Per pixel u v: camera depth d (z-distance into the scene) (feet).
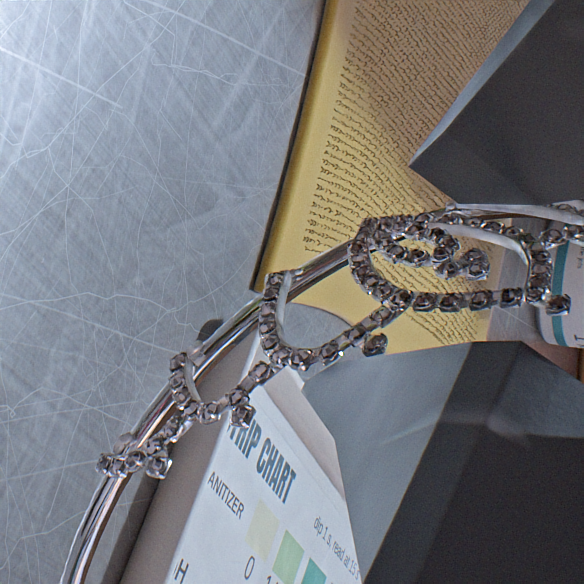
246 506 1.720
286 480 1.821
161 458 0.585
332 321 1.957
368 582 0.328
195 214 1.588
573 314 2.876
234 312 1.689
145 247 1.496
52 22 1.322
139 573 1.476
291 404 1.790
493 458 0.328
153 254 1.512
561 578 0.332
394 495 0.347
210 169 1.613
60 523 1.381
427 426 0.353
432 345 2.299
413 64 2.144
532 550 0.329
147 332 1.510
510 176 0.591
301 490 1.867
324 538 1.952
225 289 1.664
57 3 1.327
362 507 0.373
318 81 1.823
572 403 0.341
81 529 0.624
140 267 1.489
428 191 2.239
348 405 0.471
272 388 1.756
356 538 0.360
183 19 1.538
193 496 1.513
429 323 2.285
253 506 1.738
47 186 1.330
